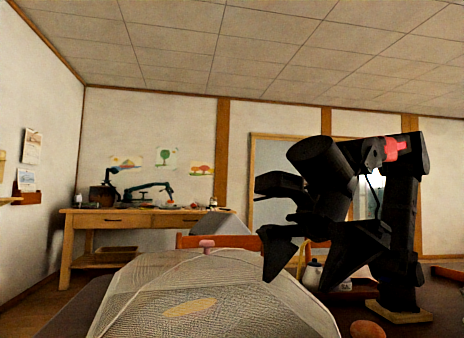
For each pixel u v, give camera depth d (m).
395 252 0.529
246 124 3.222
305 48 2.105
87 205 2.257
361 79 2.639
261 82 2.765
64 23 1.861
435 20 1.737
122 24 1.857
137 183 2.926
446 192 3.680
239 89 2.964
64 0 1.635
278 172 0.297
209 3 1.631
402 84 2.734
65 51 2.237
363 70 2.449
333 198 0.325
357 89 2.888
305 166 0.323
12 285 1.834
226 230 1.942
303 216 0.317
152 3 1.643
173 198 2.984
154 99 3.042
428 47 2.050
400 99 3.153
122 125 2.951
